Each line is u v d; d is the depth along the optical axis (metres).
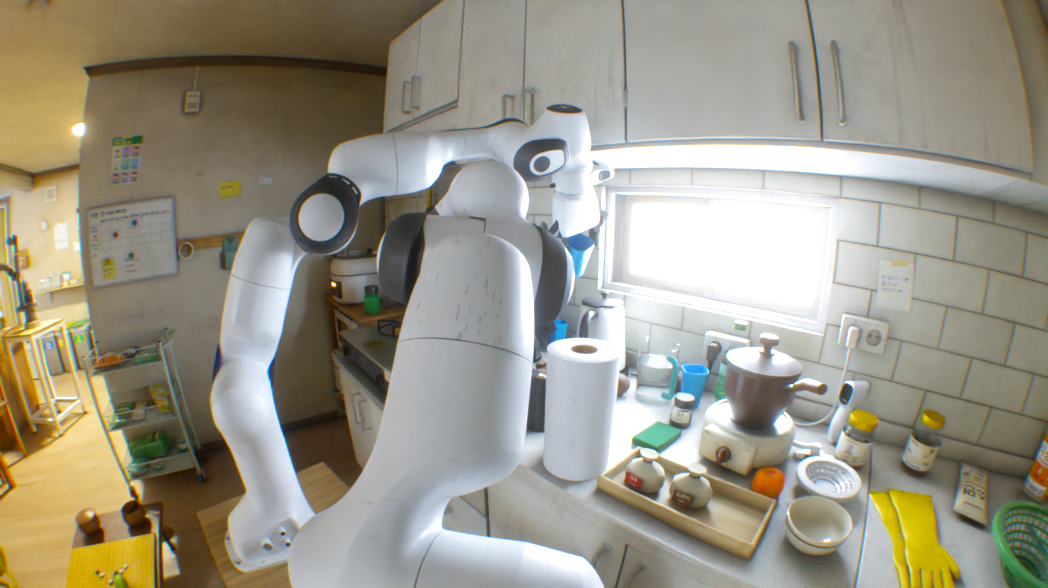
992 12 0.154
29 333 1.055
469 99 1.072
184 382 1.591
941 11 0.232
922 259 0.551
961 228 0.465
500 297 0.283
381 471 0.234
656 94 0.662
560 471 0.653
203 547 1.051
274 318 0.526
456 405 0.245
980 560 0.230
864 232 0.649
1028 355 0.345
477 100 1.046
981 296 0.444
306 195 0.470
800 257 0.828
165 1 0.704
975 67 0.225
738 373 0.652
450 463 0.232
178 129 1.329
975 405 0.458
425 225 0.379
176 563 0.906
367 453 1.548
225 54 1.348
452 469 0.233
